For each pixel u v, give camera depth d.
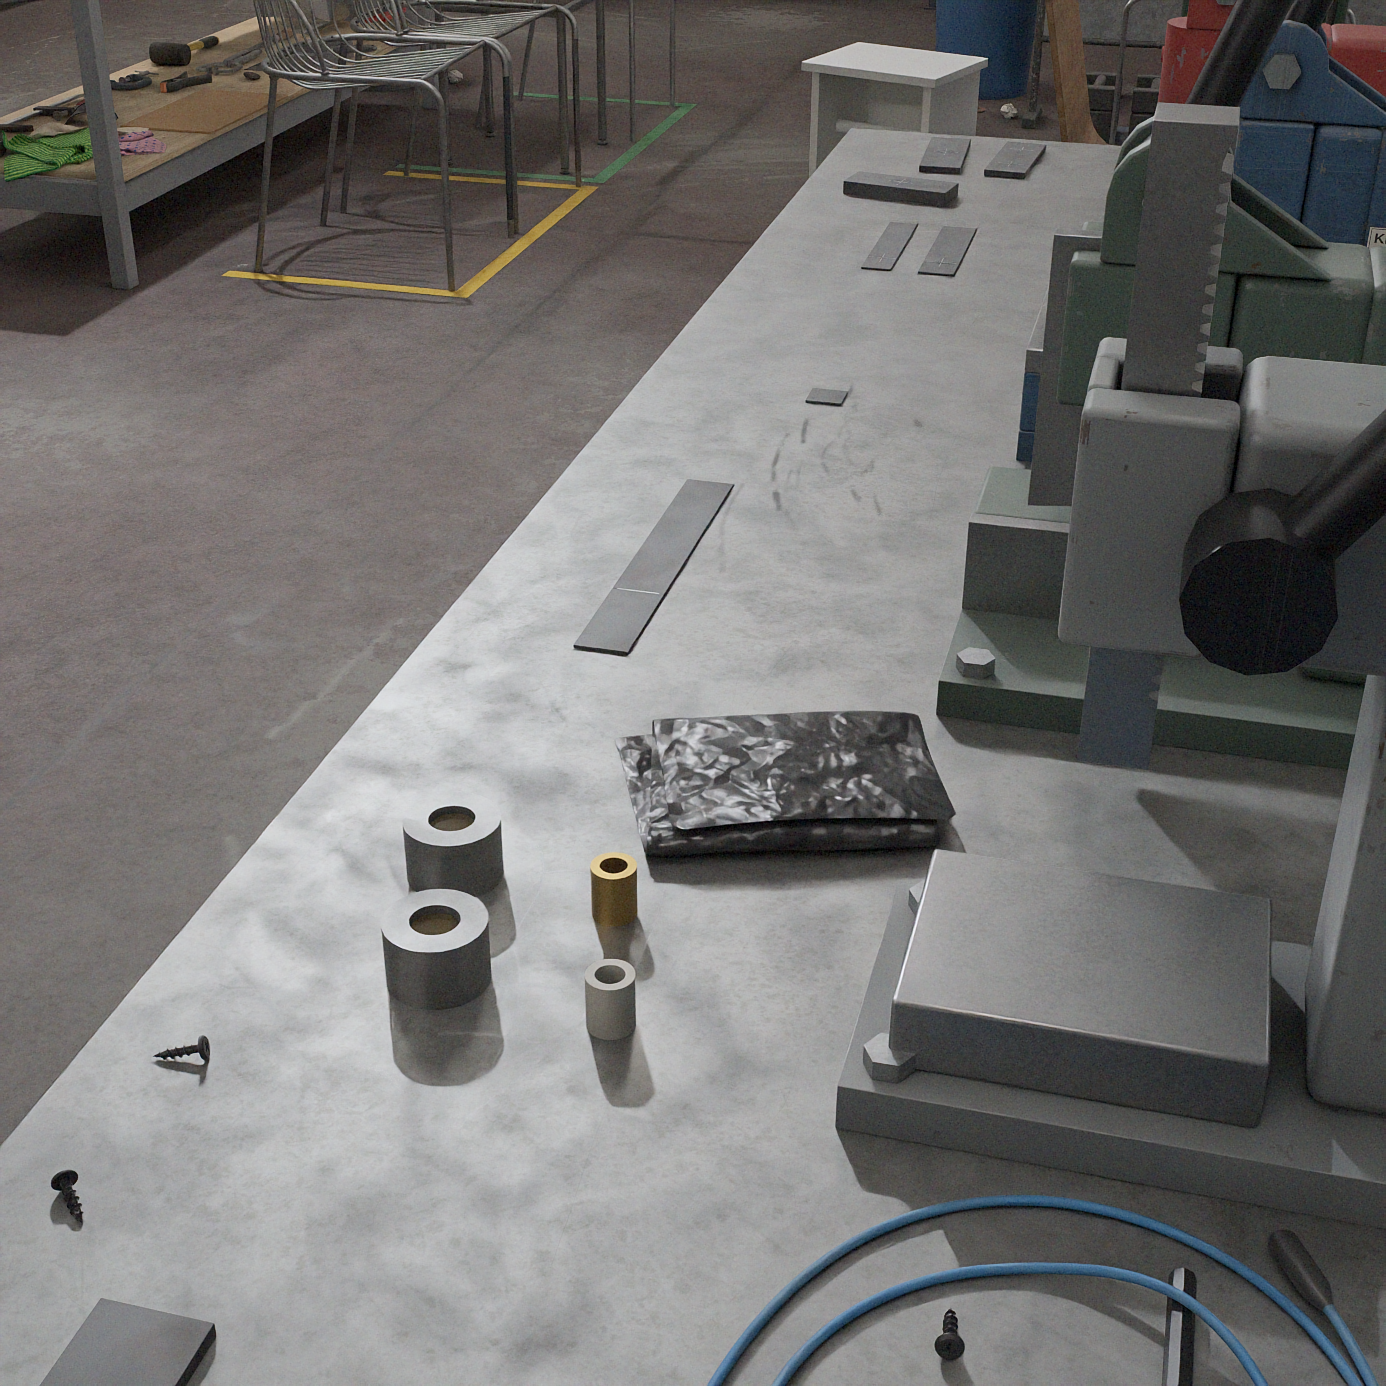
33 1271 0.632
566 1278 0.630
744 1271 0.633
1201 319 0.574
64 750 2.578
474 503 3.295
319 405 3.697
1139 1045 0.659
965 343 1.436
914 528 1.146
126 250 4.281
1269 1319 0.616
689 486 1.194
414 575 3.049
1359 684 0.940
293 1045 0.732
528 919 0.802
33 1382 0.592
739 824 0.842
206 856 2.360
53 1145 0.683
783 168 5.280
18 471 3.409
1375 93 1.181
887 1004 0.723
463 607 1.053
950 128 2.728
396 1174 0.672
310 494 3.325
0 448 3.501
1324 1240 0.646
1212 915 0.722
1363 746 0.639
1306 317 0.858
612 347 3.994
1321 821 0.870
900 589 1.074
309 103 5.074
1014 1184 0.668
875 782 0.860
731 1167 0.675
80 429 3.584
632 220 4.825
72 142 4.362
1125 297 0.875
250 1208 0.657
